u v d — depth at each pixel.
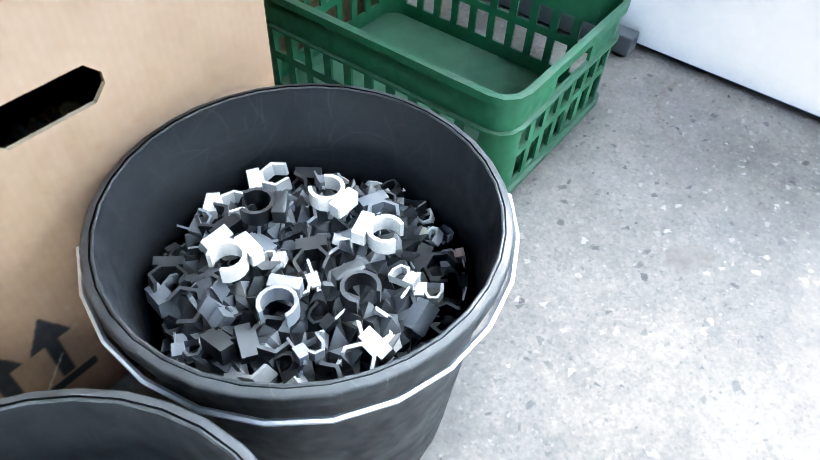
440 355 0.406
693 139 0.942
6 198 0.463
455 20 1.065
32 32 0.422
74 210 0.514
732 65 1.010
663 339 0.714
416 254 0.538
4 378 0.537
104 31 0.462
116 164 0.500
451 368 0.424
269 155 0.607
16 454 0.391
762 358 0.703
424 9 1.096
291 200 0.568
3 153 0.445
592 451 0.626
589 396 0.665
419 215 0.594
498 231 0.481
